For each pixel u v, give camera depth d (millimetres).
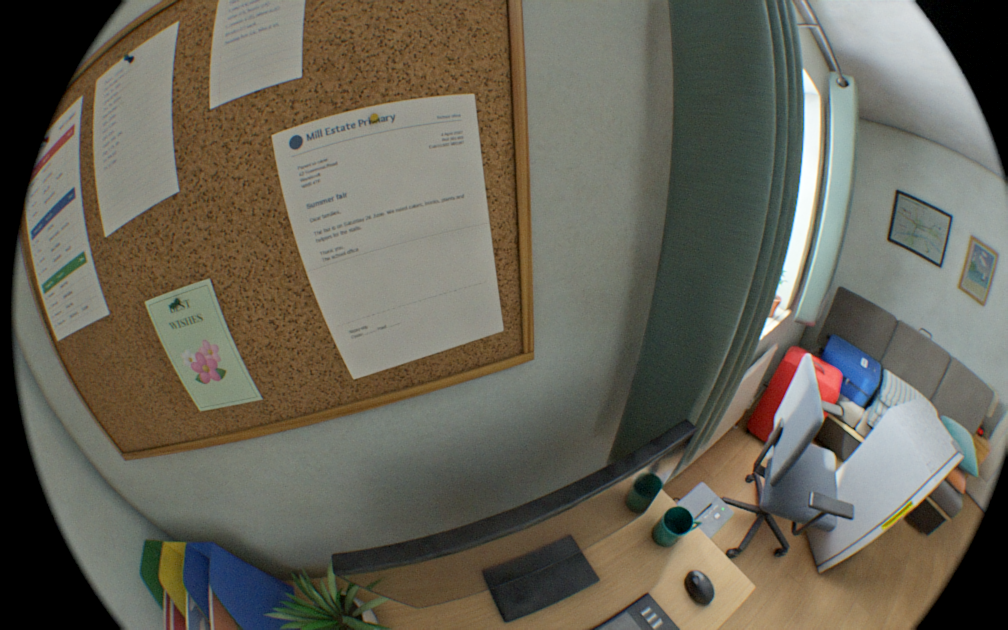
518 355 428
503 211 326
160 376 187
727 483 1258
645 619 367
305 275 257
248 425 280
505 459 563
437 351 368
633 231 443
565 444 638
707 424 533
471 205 306
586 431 652
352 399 342
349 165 232
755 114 217
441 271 325
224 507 305
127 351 147
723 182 286
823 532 672
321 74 175
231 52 110
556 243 391
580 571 506
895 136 666
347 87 194
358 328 308
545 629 391
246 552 368
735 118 238
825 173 920
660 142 388
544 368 488
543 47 257
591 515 359
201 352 216
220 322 221
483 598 463
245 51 118
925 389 642
